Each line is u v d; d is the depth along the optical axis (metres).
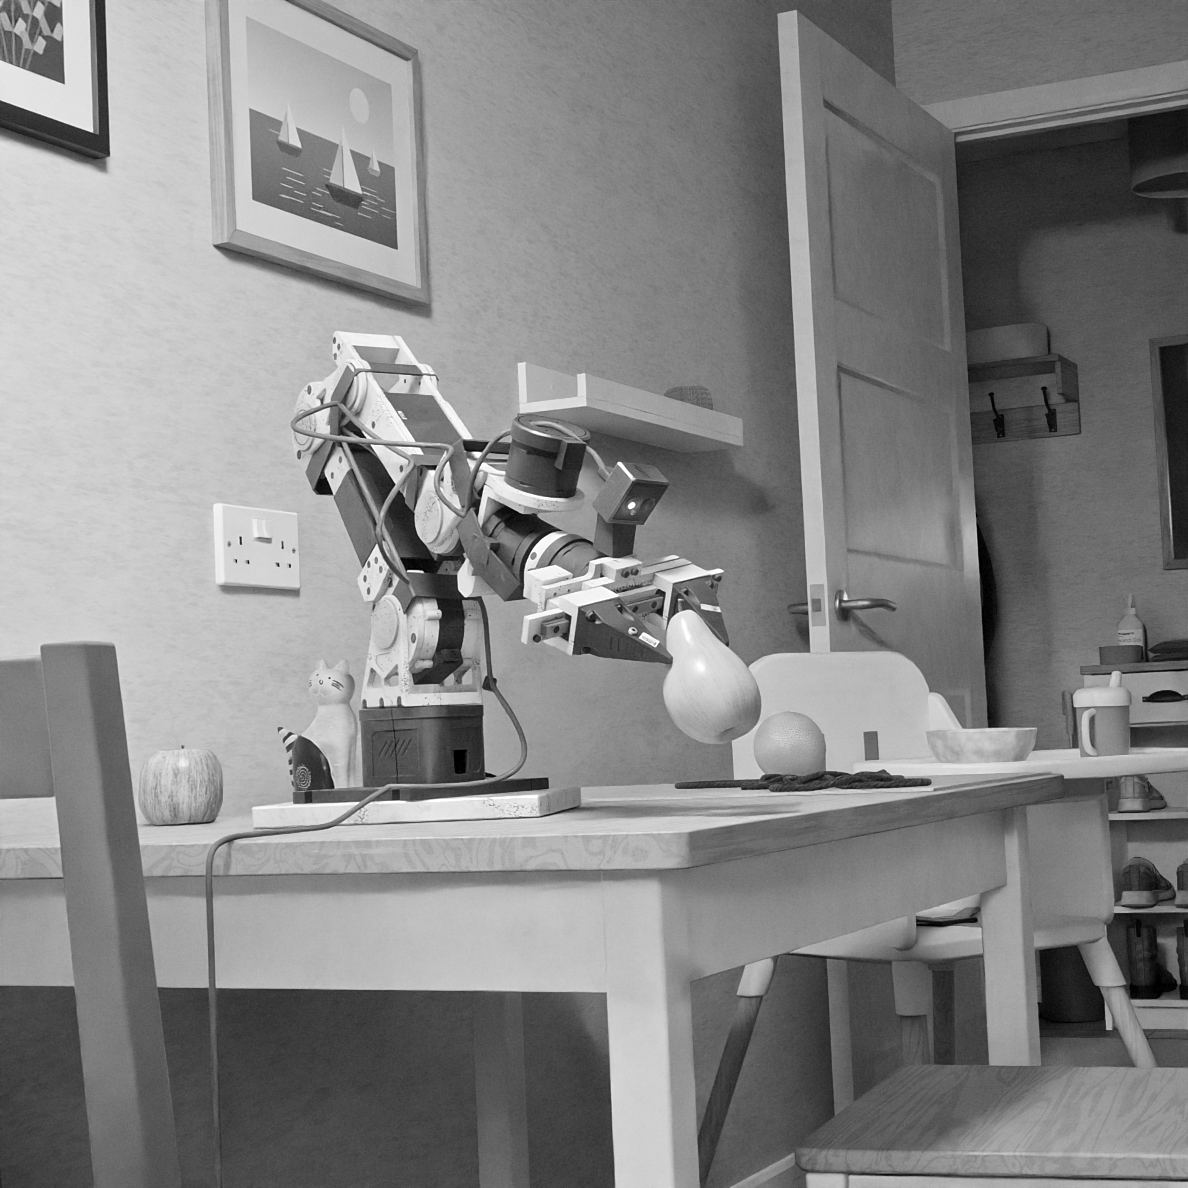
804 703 2.931
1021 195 6.020
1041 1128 1.811
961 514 4.341
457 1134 2.642
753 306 3.729
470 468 1.714
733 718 1.554
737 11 3.759
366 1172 2.455
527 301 2.965
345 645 2.493
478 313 2.837
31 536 2.022
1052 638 5.932
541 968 1.489
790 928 1.681
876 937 2.637
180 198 2.268
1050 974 5.690
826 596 3.606
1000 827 2.227
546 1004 2.872
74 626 2.068
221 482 2.298
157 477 2.199
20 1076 1.957
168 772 1.921
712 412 3.268
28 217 2.049
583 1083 2.952
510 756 2.830
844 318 3.783
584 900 1.477
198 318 2.281
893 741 3.015
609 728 3.102
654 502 1.647
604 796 2.114
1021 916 2.230
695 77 3.565
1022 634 5.969
